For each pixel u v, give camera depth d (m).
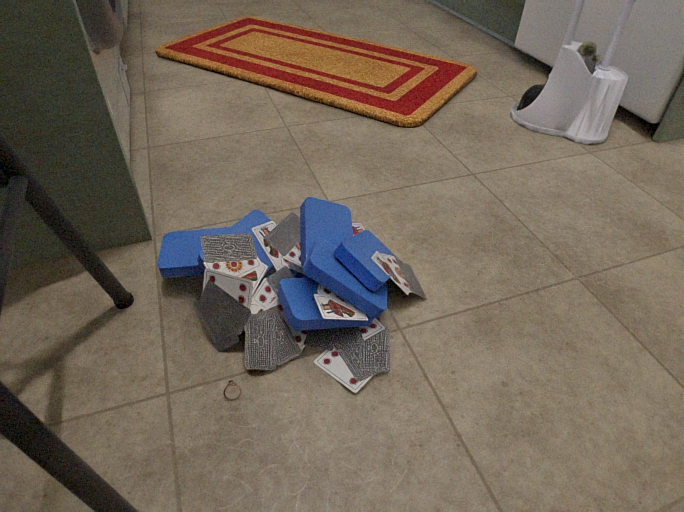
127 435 0.491
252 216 0.634
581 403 0.530
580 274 0.692
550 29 1.215
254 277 0.594
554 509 0.443
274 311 0.587
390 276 0.612
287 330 0.582
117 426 0.498
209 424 0.503
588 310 0.638
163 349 0.575
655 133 1.014
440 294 0.656
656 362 0.574
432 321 0.619
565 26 1.165
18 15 0.474
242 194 0.827
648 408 0.525
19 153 0.570
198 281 0.665
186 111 1.072
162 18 1.640
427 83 1.179
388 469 0.471
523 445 0.492
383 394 0.536
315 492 0.453
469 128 1.036
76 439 0.485
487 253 0.723
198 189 0.836
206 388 0.536
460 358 0.575
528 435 0.500
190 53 1.315
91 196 0.644
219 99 1.124
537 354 0.581
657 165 0.940
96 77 0.544
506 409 0.524
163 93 1.147
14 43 0.490
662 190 0.870
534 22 1.264
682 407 0.526
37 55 0.506
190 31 1.526
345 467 0.472
